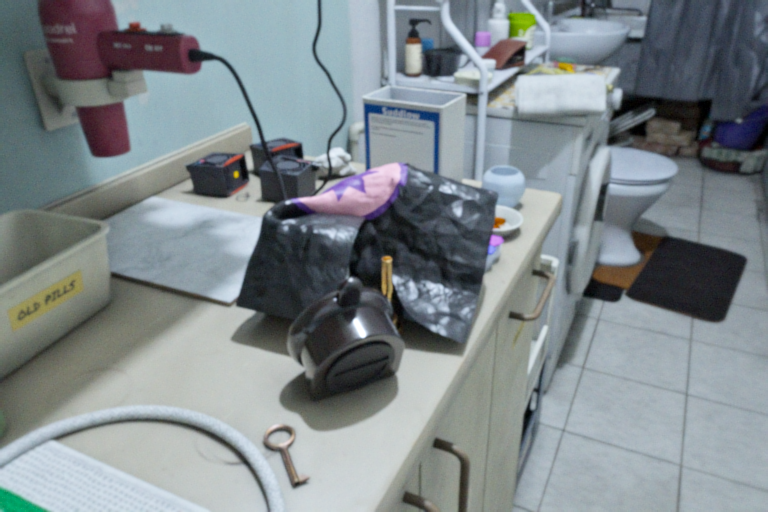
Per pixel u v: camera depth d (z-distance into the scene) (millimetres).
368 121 893
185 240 801
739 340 2055
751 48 3081
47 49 764
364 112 890
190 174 948
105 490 448
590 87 1410
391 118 872
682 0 3247
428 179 640
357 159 1520
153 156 963
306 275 575
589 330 2121
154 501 438
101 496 443
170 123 981
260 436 496
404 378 557
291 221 590
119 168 908
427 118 843
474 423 764
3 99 734
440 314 605
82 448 488
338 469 464
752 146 3402
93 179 870
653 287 2342
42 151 792
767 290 2332
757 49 3063
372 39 1538
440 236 633
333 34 1369
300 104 1304
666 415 1747
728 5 3180
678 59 3327
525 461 1585
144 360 588
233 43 1079
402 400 531
